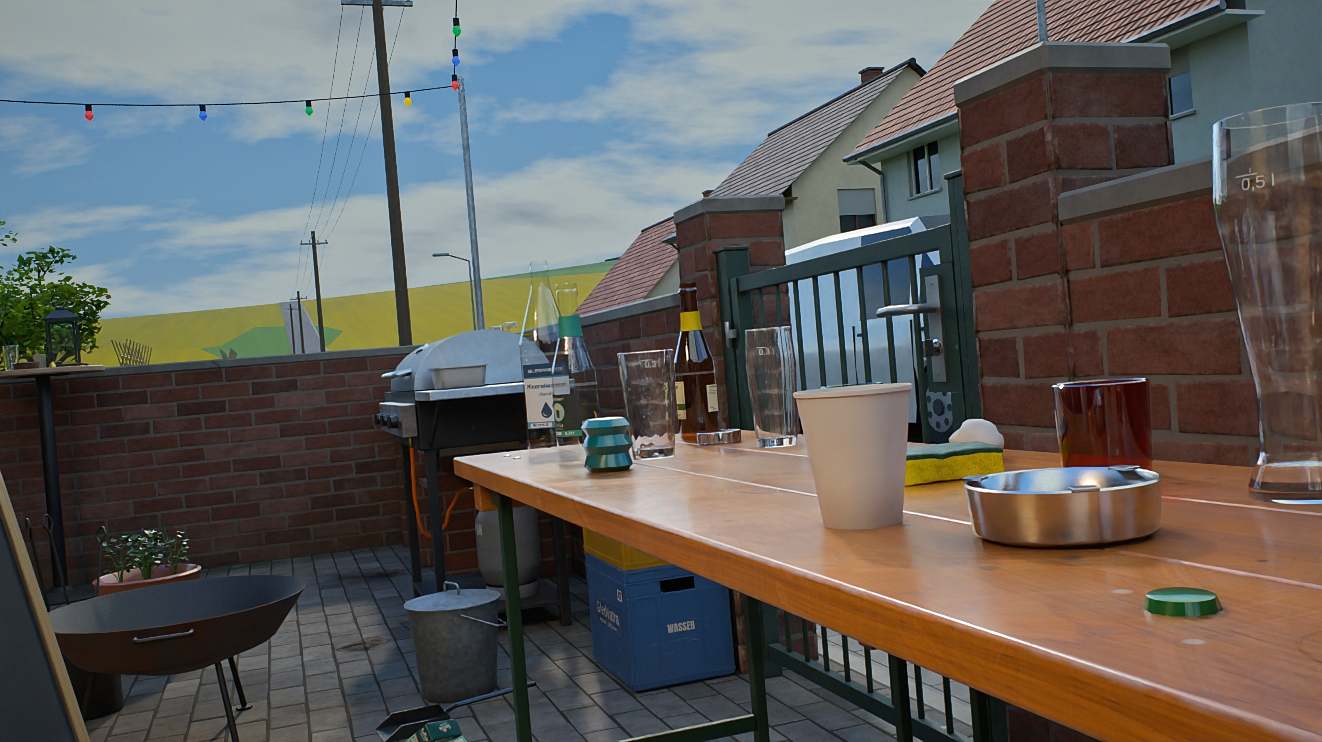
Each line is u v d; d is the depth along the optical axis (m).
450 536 4.641
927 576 0.566
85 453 5.659
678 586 3.449
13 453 5.556
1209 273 1.453
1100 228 1.635
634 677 2.987
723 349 3.083
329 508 6.044
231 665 3.118
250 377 5.924
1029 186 1.778
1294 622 0.428
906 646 0.510
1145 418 1.583
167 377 5.793
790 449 1.362
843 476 0.726
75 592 5.281
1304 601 0.457
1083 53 1.737
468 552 4.664
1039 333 1.788
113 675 3.240
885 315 2.144
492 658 3.114
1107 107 1.758
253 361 5.929
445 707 3.020
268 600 3.128
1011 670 0.438
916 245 2.141
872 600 0.536
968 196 1.937
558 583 3.856
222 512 5.864
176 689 3.442
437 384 3.535
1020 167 1.795
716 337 3.084
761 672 1.701
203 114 5.758
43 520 3.316
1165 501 0.738
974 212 1.920
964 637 0.466
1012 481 0.699
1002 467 0.932
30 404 5.585
